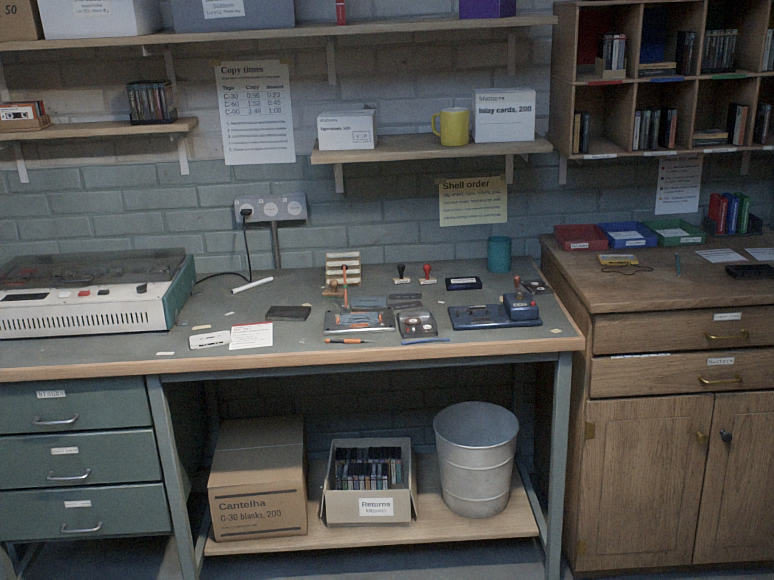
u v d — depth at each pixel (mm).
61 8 1822
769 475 2029
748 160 2281
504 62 2151
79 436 1875
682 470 2013
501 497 2223
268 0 1848
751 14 1972
